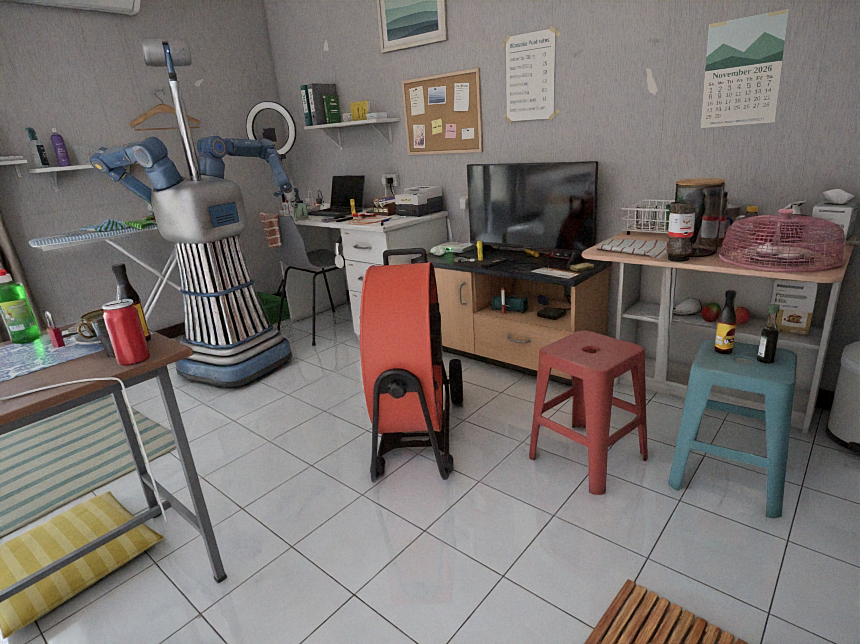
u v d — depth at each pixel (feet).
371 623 4.396
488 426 7.170
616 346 5.880
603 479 5.653
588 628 4.208
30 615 4.525
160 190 8.010
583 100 7.815
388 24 9.688
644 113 7.317
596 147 7.908
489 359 9.040
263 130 11.608
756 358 5.353
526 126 8.553
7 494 6.470
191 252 8.455
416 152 10.189
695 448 5.443
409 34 9.451
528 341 8.110
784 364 5.173
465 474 6.206
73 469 6.887
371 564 5.003
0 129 8.734
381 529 5.439
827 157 6.157
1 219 8.453
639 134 7.447
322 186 12.512
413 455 6.651
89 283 10.136
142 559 5.283
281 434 7.365
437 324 6.160
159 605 4.729
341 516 5.671
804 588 4.411
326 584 4.816
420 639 4.224
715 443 6.427
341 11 10.389
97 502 5.789
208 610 4.639
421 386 5.400
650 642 4.058
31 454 7.319
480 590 4.630
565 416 7.269
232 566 5.107
